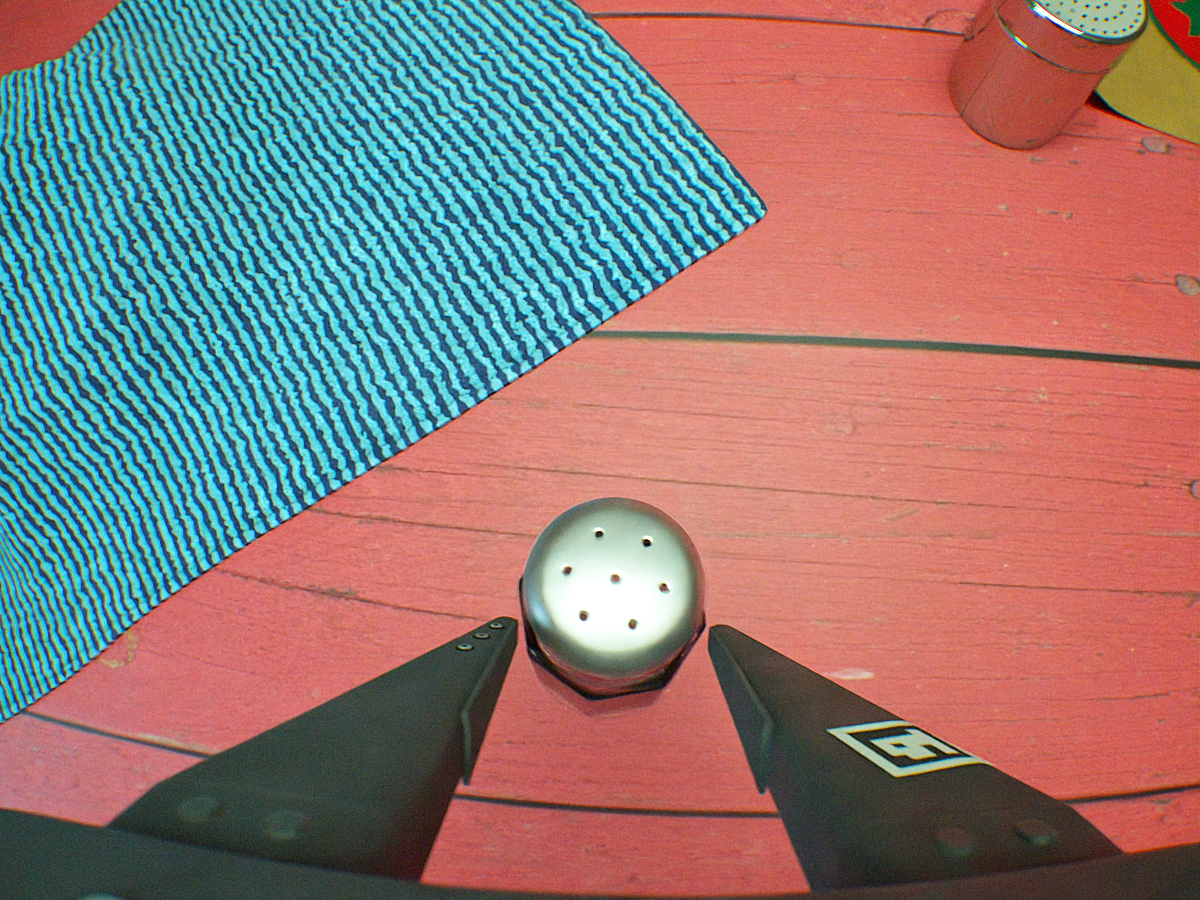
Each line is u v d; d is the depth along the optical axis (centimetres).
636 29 36.2
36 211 30.6
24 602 33.0
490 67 36.0
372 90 36.3
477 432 33.1
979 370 31.8
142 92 33.1
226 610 32.6
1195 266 31.7
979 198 33.2
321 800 6.8
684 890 29.0
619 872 29.4
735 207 33.5
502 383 32.9
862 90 34.6
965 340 32.1
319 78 36.8
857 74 34.8
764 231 33.6
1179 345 31.2
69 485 32.4
